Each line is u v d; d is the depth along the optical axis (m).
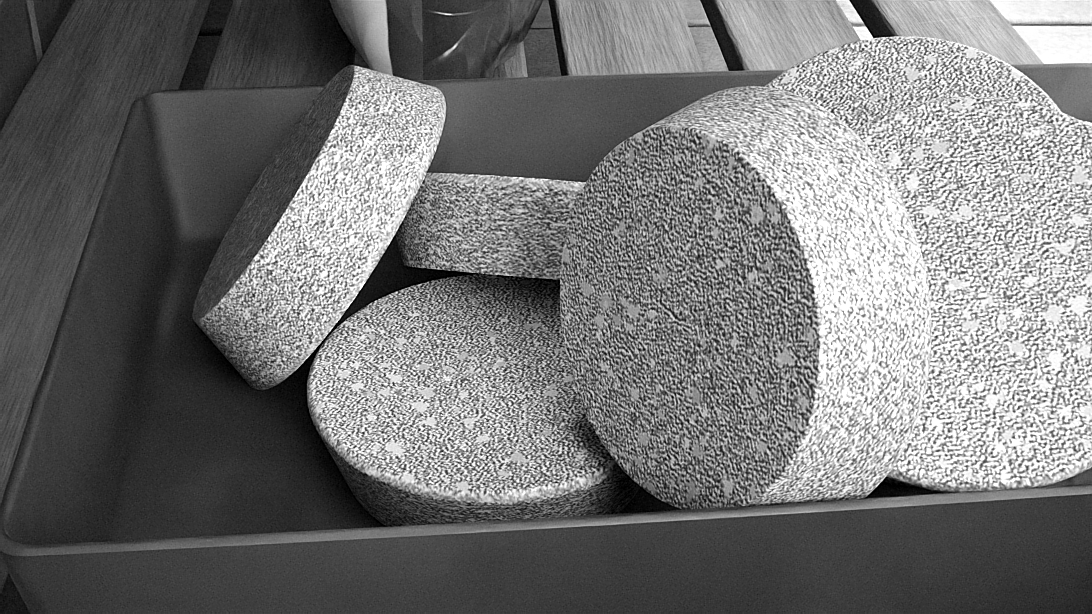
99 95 0.689
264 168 0.462
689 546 0.292
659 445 0.310
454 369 0.367
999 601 0.314
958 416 0.304
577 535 0.287
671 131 0.295
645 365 0.311
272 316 0.357
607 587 0.298
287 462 0.376
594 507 0.343
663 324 0.304
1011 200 0.320
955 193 0.324
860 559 0.300
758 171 0.277
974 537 0.299
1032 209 0.318
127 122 0.431
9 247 0.571
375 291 0.444
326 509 0.361
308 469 0.374
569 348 0.332
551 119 0.464
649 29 0.761
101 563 0.279
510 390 0.359
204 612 0.291
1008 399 0.303
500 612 0.300
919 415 0.306
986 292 0.313
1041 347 0.305
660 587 0.300
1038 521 0.298
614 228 0.314
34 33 0.800
